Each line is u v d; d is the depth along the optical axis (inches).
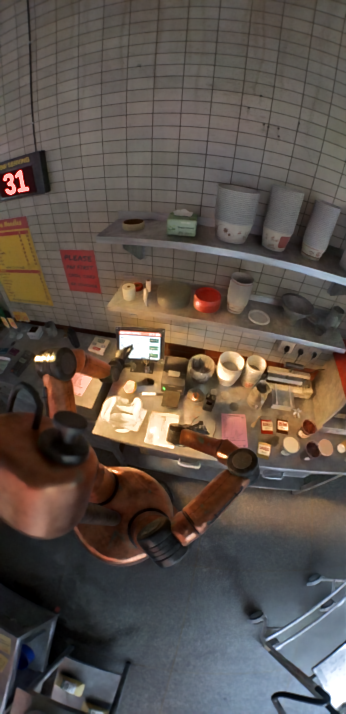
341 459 41.74
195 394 51.18
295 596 42.36
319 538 54.01
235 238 28.46
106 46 12.47
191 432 31.76
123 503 27.65
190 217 28.61
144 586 45.72
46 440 8.45
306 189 25.78
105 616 38.12
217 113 20.46
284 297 37.72
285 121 19.28
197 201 30.87
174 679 24.95
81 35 10.36
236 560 51.50
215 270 39.41
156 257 39.49
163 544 19.02
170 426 33.27
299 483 60.36
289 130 20.11
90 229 36.83
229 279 40.21
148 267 41.32
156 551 18.79
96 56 13.69
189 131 23.04
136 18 9.03
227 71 15.27
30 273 45.99
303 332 37.48
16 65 12.09
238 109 19.49
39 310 55.16
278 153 23.05
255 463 23.99
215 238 30.16
